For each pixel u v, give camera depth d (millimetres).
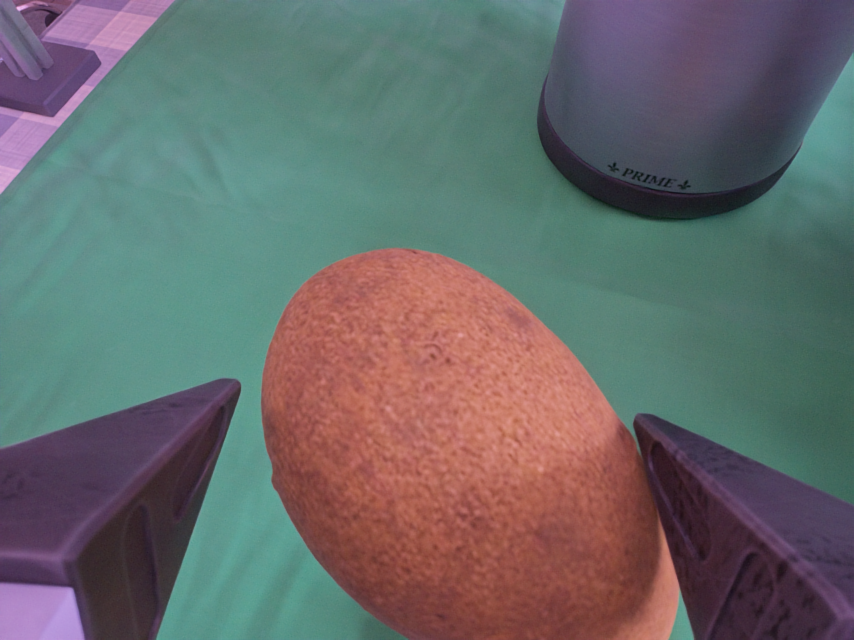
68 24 450
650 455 113
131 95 402
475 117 374
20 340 307
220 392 110
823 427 262
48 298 320
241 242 333
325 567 113
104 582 68
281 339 122
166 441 87
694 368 279
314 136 373
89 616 65
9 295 322
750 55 243
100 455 80
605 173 311
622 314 289
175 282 321
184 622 236
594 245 319
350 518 104
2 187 366
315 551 113
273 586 241
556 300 296
